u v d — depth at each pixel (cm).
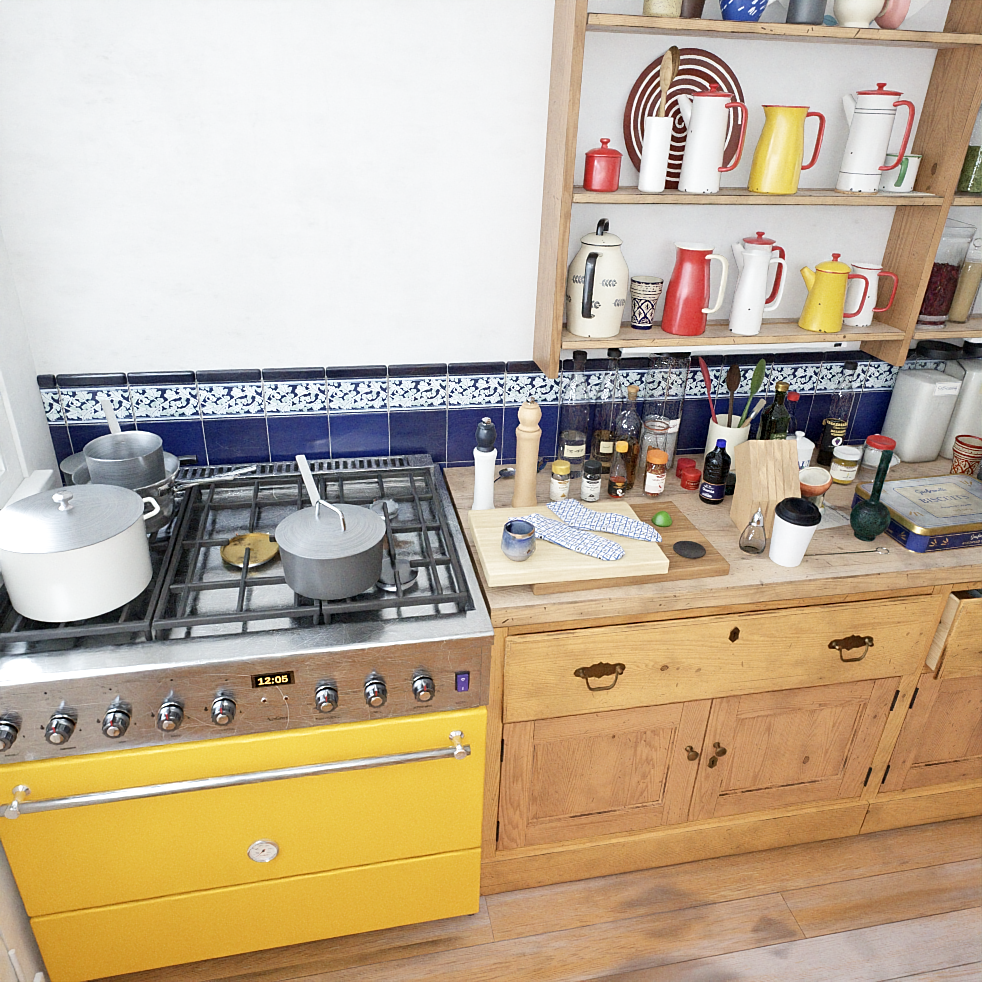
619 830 192.6
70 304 170.5
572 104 157.9
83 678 126.8
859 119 175.8
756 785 196.8
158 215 166.0
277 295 178.3
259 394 187.0
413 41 160.9
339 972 174.0
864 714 191.1
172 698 134.1
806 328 195.6
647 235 189.3
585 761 180.3
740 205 190.5
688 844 198.5
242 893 158.6
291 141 164.7
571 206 167.1
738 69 176.1
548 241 177.2
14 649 133.2
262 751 142.8
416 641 137.2
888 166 177.2
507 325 192.5
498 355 195.6
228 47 155.0
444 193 175.5
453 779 156.0
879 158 177.3
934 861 205.1
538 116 172.2
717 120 165.6
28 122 154.1
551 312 178.2
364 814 155.4
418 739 149.2
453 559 155.6
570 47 154.3
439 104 167.1
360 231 175.6
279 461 195.8
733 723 183.1
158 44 152.5
